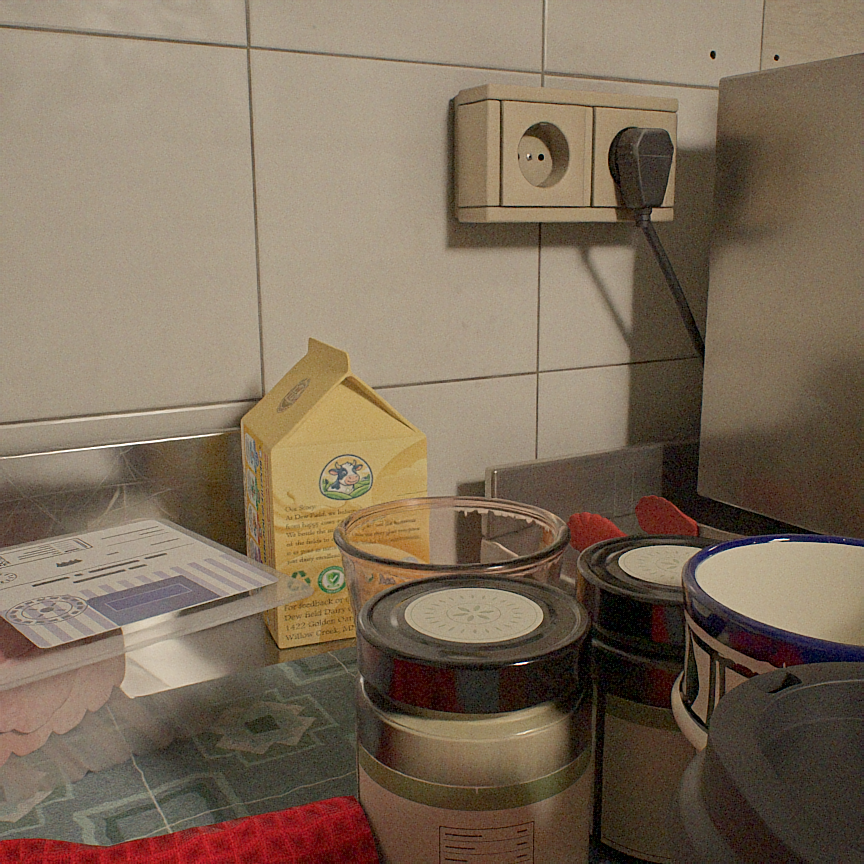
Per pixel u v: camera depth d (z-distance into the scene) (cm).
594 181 63.3
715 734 16.5
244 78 55.4
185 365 56.7
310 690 43.6
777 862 14.3
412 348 64.0
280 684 44.2
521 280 67.4
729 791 15.3
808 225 57.8
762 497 63.3
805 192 57.8
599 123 62.6
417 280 63.3
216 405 58.1
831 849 14.2
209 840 26.0
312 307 60.0
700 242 75.0
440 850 26.2
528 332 68.4
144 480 55.4
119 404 55.2
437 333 64.8
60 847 25.2
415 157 61.6
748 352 62.9
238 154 56.0
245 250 57.2
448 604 29.0
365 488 48.5
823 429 58.5
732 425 64.8
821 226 57.1
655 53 69.6
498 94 58.7
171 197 54.6
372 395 48.0
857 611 27.6
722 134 62.8
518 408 69.2
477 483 68.6
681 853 16.1
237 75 55.2
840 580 27.6
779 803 14.9
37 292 52.0
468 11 61.6
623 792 30.9
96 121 51.9
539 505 66.3
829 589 27.7
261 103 56.2
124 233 53.7
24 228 51.1
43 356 52.7
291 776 36.7
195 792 35.4
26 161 50.6
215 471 57.4
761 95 59.8
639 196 62.8
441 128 62.2
